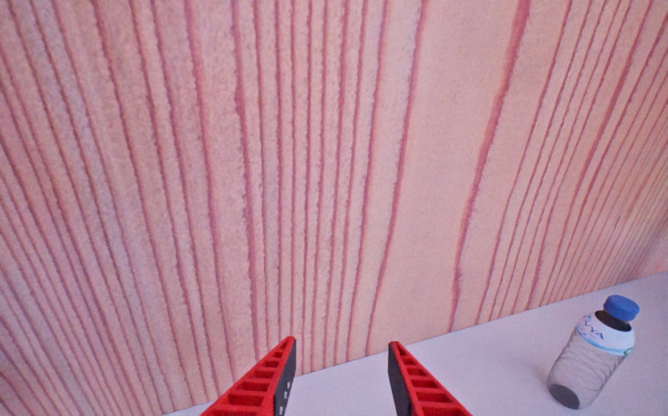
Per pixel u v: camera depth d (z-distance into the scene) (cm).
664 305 71.3
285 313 45.4
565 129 47.2
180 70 27.9
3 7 22.7
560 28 38.8
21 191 28.1
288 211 38.0
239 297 41.4
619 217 63.7
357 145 37.0
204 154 31.8
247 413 9.6
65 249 31.6
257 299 42.6
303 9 28.9
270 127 32.7
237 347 45.4
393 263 48.1
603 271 72.2
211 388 47.5
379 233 44.4
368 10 30.7
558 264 64.2
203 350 43.5
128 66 26.6
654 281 79.3
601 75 44.6
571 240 61.7
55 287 33.0
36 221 29.6
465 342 60.3
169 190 32.3
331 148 36.1
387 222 44.0
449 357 57.1
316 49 30.8
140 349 40.0
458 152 42.4
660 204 66.8
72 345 36.6
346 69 32.6
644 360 57.6
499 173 46.8
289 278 42.7
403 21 32.3
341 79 32.9
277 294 43.3
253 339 45.7
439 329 60.7
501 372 54.6
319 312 47.7
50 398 38.9
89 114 27.2
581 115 46.9
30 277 31.7
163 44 26.7
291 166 35.5
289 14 28.7
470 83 38.2
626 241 69.3
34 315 33.6
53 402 39.3
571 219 58.4
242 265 39.3
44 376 37.3
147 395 43.9
